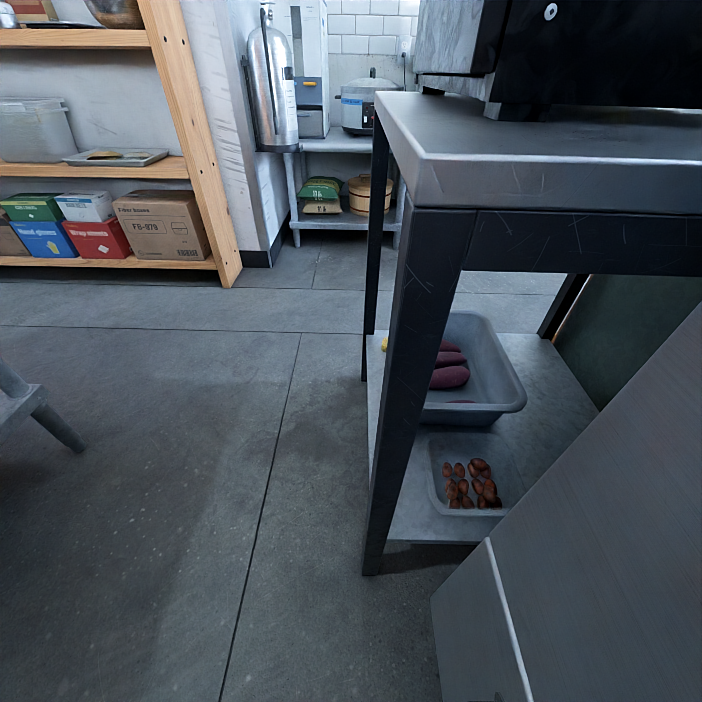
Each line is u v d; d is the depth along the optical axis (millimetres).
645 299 684
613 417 158
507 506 593
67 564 696
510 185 154
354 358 1213
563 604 191
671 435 129
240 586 673
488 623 292
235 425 977
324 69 1500
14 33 964
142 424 974
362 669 582
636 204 159
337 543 738
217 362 1184
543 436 709
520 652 244
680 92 231
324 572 695
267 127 1329
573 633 182
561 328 973
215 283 1615
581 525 178
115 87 1229
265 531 755
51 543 726
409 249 178
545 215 164
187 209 1336
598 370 812
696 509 119
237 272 1670
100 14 952
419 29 429
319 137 1613
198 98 1214
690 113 359
